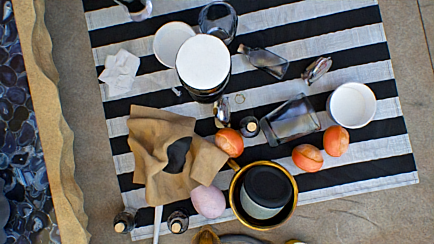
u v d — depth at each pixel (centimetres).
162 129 74.2
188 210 79.3
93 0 80.2
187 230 79.4
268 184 71.4
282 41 80.0
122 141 79.6
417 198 79.5
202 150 73.2
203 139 75.0
